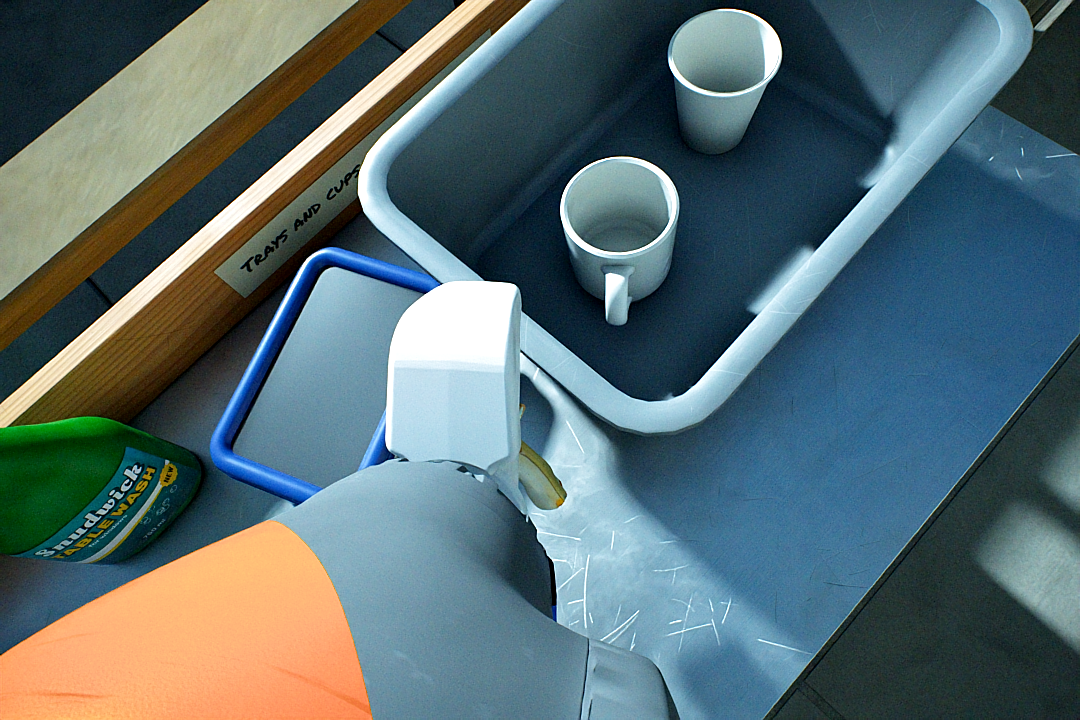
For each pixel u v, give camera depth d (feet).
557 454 1.823
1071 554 4.156
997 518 4.264
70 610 1.830
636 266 1.682
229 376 1.998
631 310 1.917
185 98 1.952
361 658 0.447
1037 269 1.842
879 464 1.726
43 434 1.470
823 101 2.056
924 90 1.830
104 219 1.857
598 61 1.961
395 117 1.964
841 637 4.147
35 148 1.953
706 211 1.989
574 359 1.418
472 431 0.993
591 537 1.746
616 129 2.111
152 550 1.858
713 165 2.035
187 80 1.972
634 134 2.098
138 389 1.923
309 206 1.945
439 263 1.518
